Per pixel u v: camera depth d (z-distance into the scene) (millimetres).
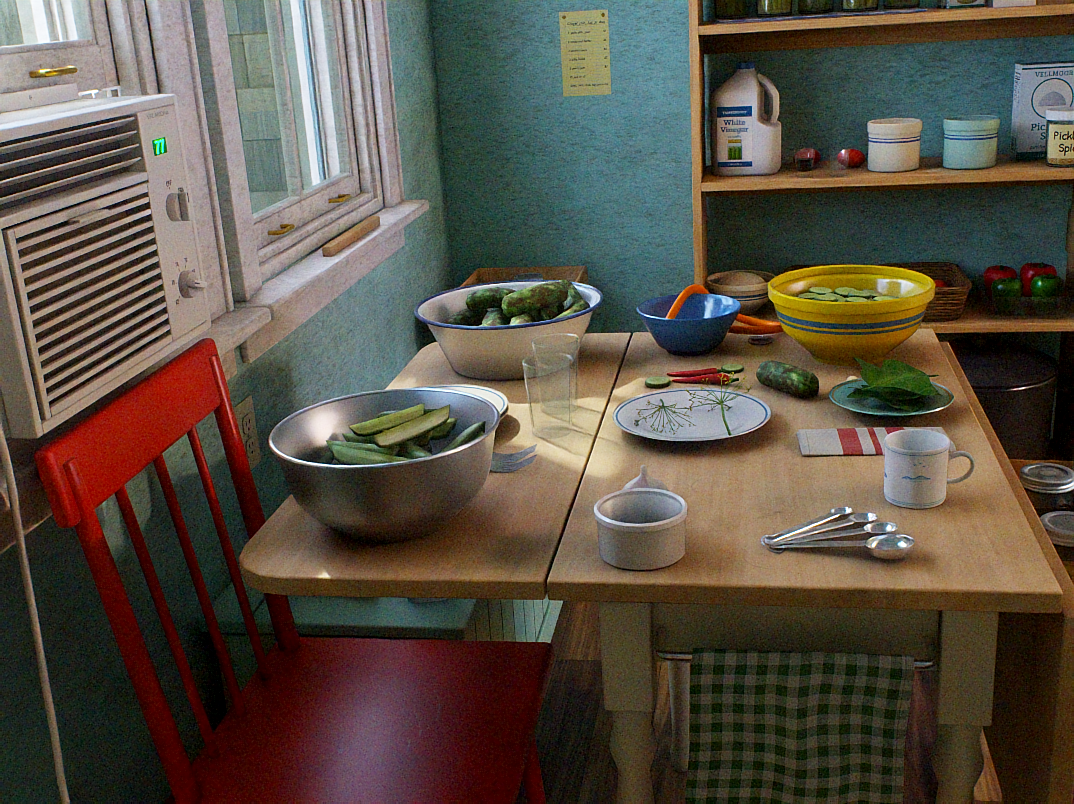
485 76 3055
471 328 1679
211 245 1765
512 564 1185
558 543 1233
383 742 1435
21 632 1339
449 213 3187
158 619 1644
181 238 1487
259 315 1797
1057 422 3040
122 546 1551
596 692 2330
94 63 1556
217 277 1785
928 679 2302
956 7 2671
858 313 1622
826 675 1159
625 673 1240
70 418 1380
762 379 1637
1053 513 1602
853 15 2621
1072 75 2709
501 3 2990
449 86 3078
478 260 3216
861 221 3018
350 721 1481
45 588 1384
